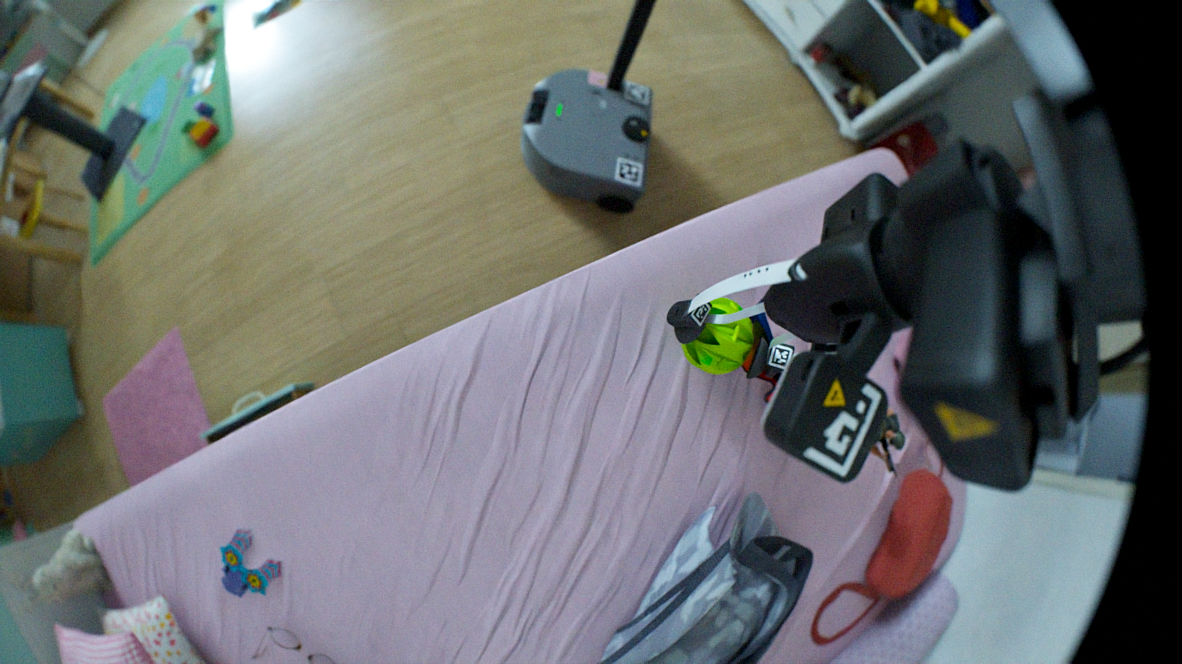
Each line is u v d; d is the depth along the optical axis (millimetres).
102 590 344
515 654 350
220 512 363
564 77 785
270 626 357
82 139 781
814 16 678
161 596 328
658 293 362
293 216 949
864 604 333
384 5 980
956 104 449
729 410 356
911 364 53
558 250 930
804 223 362
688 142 935
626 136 778
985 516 300
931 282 51
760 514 323
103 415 945
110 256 970
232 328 941
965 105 405
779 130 932
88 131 792
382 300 934
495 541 358
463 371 364
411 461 363
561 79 785
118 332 955
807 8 679
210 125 921
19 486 954
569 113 780
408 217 941
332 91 965
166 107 987
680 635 284
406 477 362
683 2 960
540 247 931
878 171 361
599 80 782
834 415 112
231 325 942
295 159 957
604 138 776
